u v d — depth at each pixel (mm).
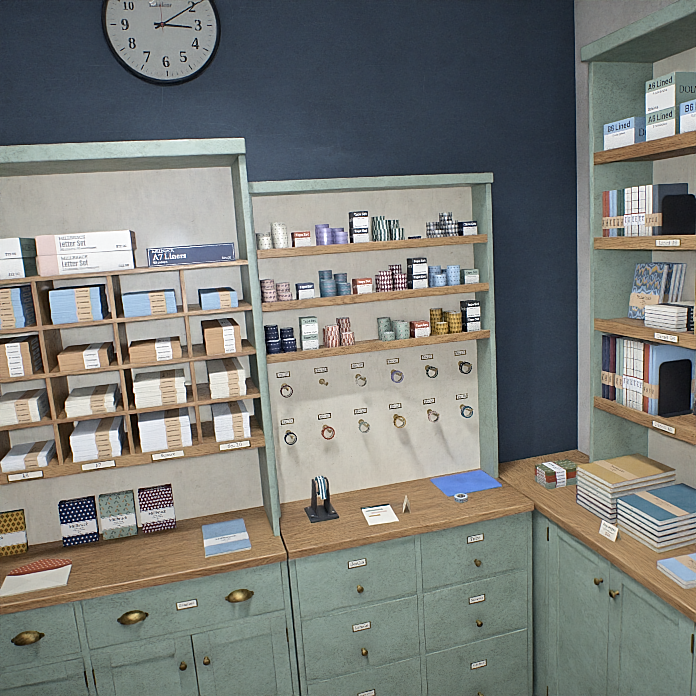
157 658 1837
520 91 2277
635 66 1900
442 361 2317
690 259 1868
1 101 1827
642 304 1938
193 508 2151
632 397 1902
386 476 2326
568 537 1963
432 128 2207
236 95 2009
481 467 2417
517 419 2487
